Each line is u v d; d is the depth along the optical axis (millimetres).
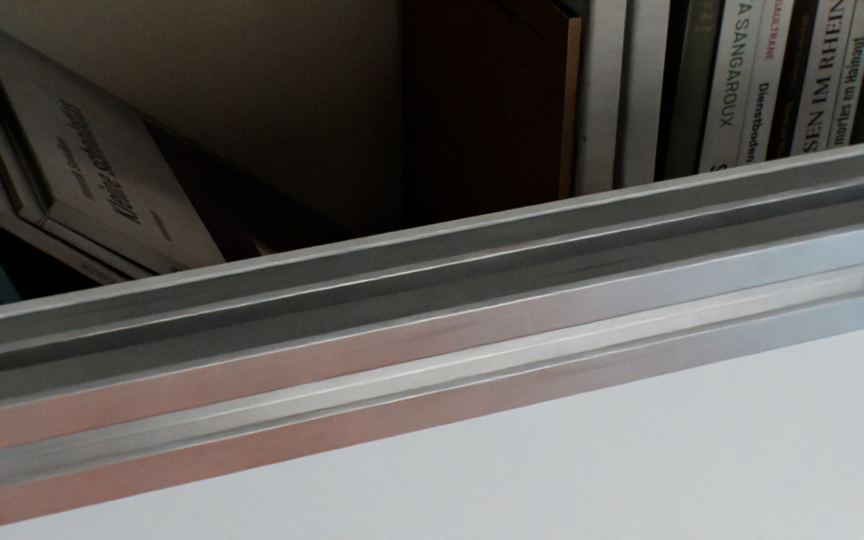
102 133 827
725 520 615
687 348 509
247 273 483
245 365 451
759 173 539
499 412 495
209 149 949
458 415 488
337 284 481
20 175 722
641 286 489
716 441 592
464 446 550
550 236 502
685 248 498
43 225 698
